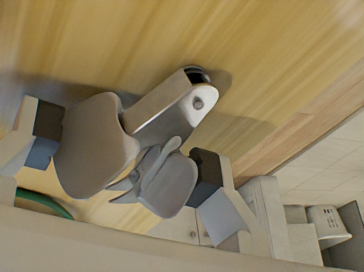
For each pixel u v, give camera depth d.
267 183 2.418
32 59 0.134
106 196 0.252
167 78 0.148
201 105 0.147
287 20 0.133
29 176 0.214
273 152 2.161
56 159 0.153
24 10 0.115
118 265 0.114
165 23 0.128
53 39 0.127
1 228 0.103
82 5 0.117
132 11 0.122
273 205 2.368
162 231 2.195
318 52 0.150
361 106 1.833
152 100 0.147
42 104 0.143
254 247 0.153
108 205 0.267
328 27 0.138
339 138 2.112
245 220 0.158
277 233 2.297
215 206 0.167
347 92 1.709
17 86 0.146
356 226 3.155
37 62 0.136
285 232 2.321
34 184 0.224
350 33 0.142
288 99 0.177
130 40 0.133
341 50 0.150
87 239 0.114
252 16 0.129
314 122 1.917
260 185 2.398
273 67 0.155
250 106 0.179
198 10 0.125
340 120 1.931
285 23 0.134
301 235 2.896
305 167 2.410
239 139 0.206
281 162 2.294
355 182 2.796
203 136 0.198
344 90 1.692
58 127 0.142
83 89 0.153
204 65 0.149
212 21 0.130
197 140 0.201
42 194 0.238
